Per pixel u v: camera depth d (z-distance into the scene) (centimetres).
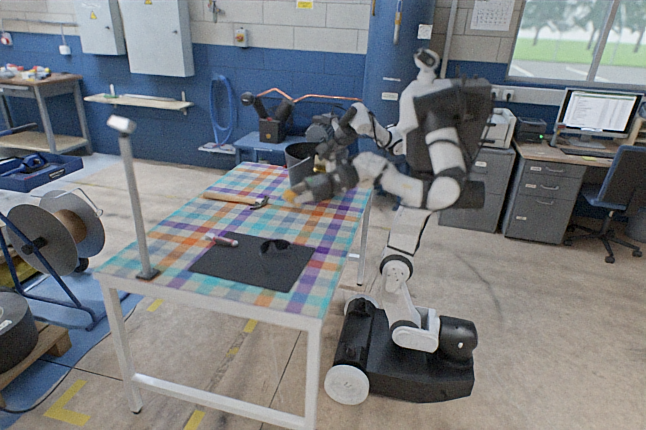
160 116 441.8
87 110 461.2
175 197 379.3
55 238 212.8
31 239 217.6
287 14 366.2
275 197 205.9
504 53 338.2
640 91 329.5
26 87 393.9
